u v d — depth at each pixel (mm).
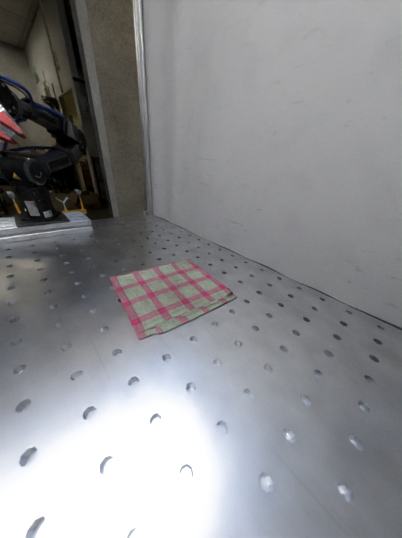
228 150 462
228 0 355
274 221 439
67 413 181
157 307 316
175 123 562
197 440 173
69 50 2813
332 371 246
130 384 221
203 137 503
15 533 123
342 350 277
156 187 756
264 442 176
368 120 275
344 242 351
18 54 4325
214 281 396
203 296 353
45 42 3269
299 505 144
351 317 345
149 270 414
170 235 635
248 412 196
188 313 311
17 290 328
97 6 955
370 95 266
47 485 142
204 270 448
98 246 510
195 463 159
